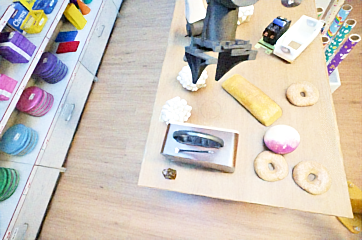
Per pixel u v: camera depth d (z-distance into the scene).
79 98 1.825
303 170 0.502
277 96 0.626
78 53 1.814
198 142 0.466
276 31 0.648
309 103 0.578
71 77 1.716
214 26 0.332
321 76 0.619
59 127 1.624
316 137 0.552
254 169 0.555
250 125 0.609
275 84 0.644
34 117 1.612
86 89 1.908
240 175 0.557
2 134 1.561
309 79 0.625
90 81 1.957
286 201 0.507
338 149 0.527
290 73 0.648
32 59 1.442
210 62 0.323
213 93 0.684
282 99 0.619
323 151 0.533
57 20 1.623
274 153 0.536
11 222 1.288
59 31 2.028
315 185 0.487
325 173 0.488
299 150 0.548
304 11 0.736
